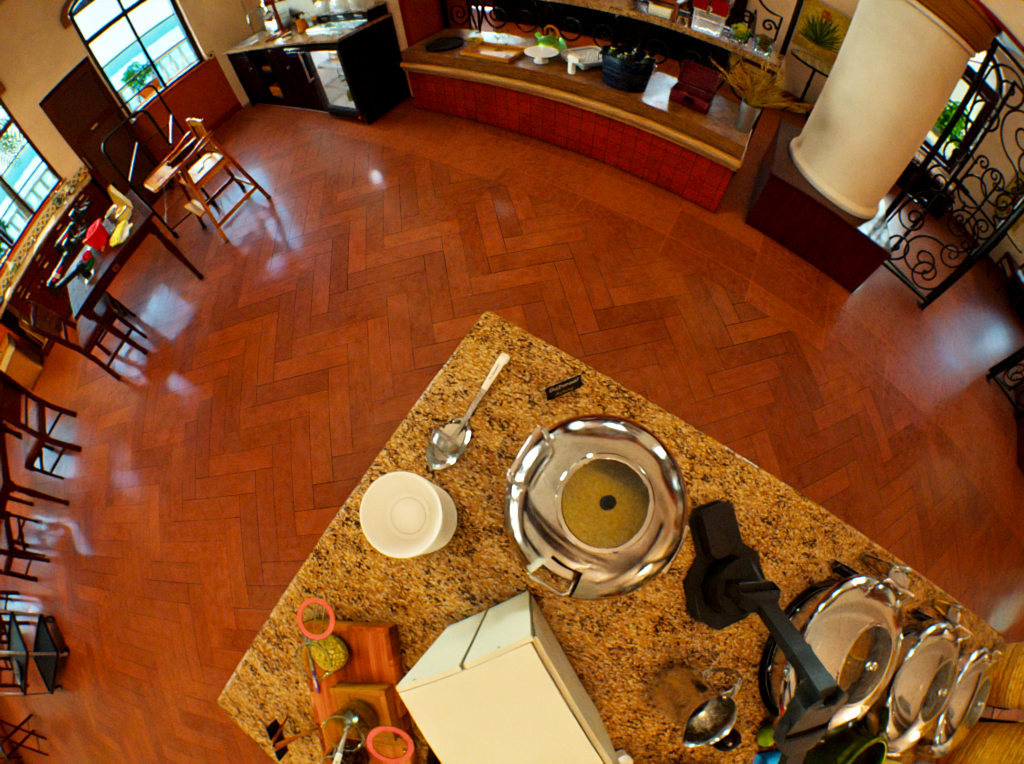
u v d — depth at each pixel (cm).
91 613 135.2
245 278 233.2
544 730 34.7
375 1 222.8
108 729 92.7
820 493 155.5
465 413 90.1
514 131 274.2
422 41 253.0
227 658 136.6
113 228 173.4
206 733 113.1
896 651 40.2
